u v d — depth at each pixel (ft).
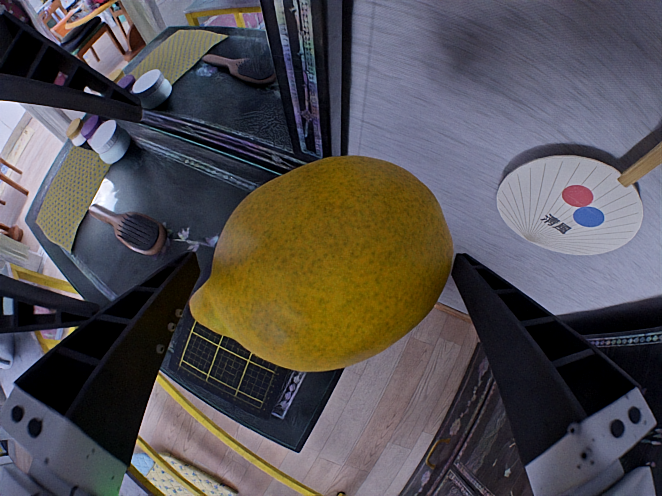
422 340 3.432
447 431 2.614
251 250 0.250
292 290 0.236
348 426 3.128
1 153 4.550
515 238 1.329
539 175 0.778
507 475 1.328
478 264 0.295
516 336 0.192
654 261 0.722
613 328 1.512
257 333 0.256
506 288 0.254
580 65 0.425
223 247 0.281
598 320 1.561
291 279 0.236
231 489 2.784
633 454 0.478
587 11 0.286
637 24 0.200
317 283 0.235
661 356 0.631
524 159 0.850
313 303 0.237
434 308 3.546
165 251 1.419
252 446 3.040
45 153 4.712
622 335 1.023
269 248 0.244
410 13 0.581
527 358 0.172
